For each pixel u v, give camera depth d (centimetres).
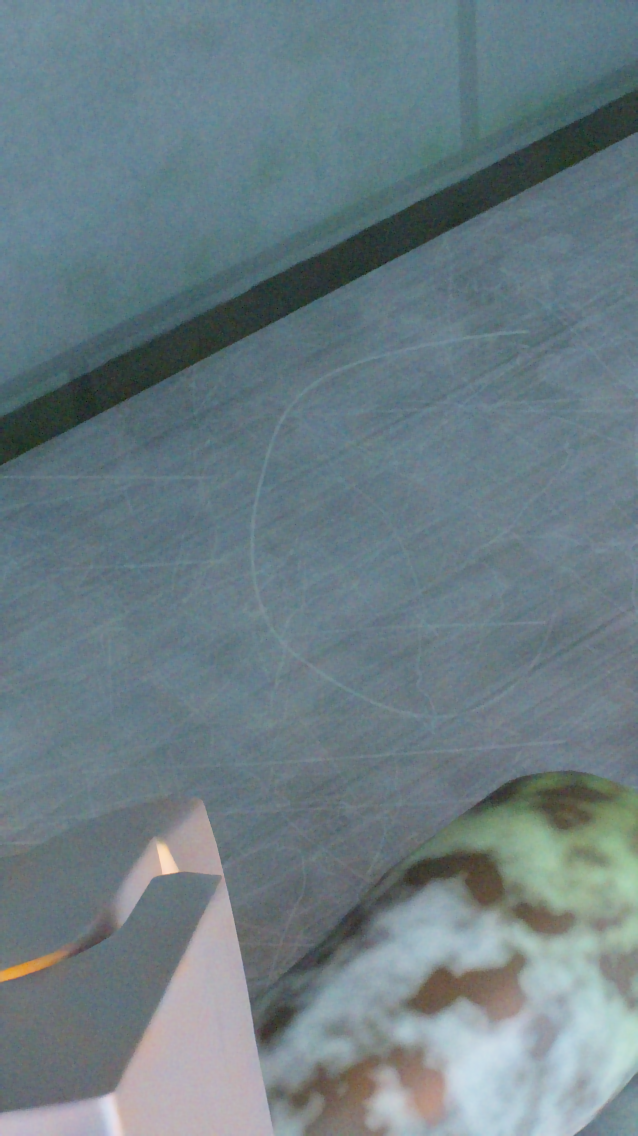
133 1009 10.1
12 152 87.3
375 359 92.2
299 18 91.9
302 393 91.2
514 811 68.2
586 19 101.8
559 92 103.5
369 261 102.6
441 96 99.2
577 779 69.5
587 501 86.2
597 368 91.0
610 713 79.5
